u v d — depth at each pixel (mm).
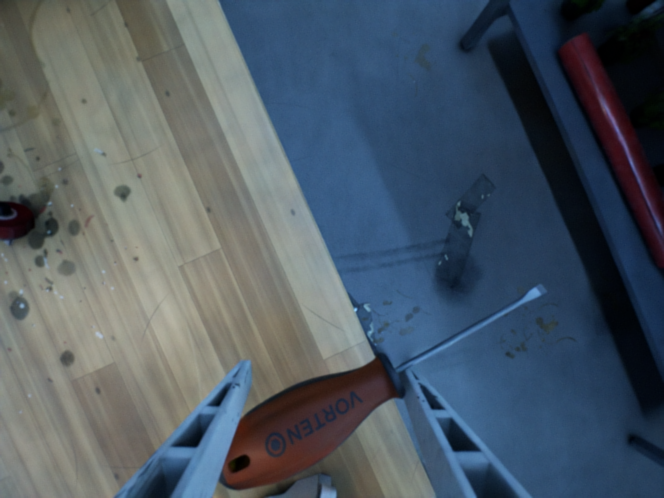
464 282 1175
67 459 234
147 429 237
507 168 1193
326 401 93
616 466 1197
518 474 1174
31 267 235
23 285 234
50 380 233
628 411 1204
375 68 1172
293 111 1152
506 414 1175
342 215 1155
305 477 243
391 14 1180
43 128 237
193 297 241
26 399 233
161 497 66
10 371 232
